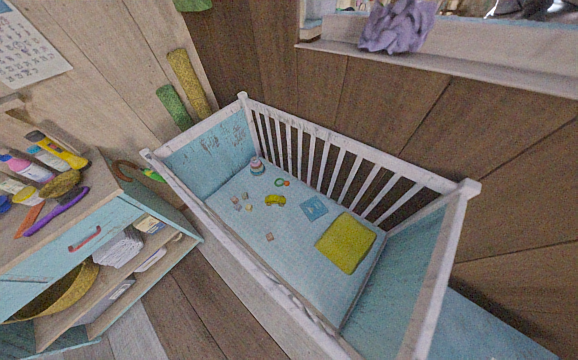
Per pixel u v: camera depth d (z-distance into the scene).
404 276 0.503
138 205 0.771
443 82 0.391
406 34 0.396
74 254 0.652
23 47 0.554
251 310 1.042
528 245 0.496
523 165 0.389
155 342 0.976
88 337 0.949
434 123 0.461
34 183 0.726
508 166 0.410
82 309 0.829
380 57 0.439
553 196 0.387
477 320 0.641
